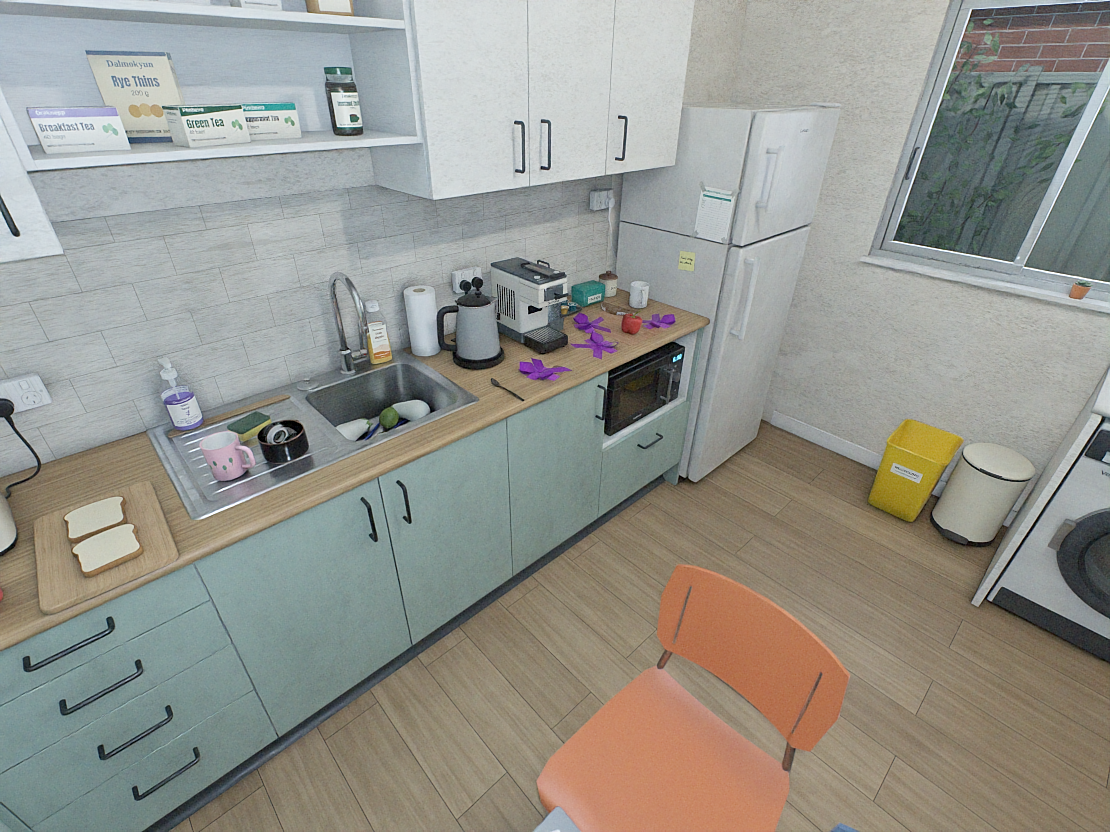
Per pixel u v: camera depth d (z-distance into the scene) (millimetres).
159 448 1422
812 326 2833
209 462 1288
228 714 1370
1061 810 1519
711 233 2127
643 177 2266
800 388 3006
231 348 1566
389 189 1699
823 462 2895
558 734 1682
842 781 1577
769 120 1837
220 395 1596
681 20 1832
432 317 1860
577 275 2449
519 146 1588
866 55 2260
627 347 1993
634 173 2292
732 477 2778
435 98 1361
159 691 1212
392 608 1635
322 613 1451
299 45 1388
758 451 2975
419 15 1259
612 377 2037
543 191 2124
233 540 1169
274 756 1620
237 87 1335
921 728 1708
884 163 2348
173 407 1450
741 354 2435
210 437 1317
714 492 2676
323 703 1592
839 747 1657
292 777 1572
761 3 2476
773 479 2767
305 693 1526
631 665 1882
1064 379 2163
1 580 1053
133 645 1129
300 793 1537
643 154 1965
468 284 1984
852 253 2568
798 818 1497
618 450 2190
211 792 1529
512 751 1638
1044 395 2227
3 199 921
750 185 1949
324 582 1414
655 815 1112
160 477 1326
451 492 1610
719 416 2542
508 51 1446
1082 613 1896
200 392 1555
